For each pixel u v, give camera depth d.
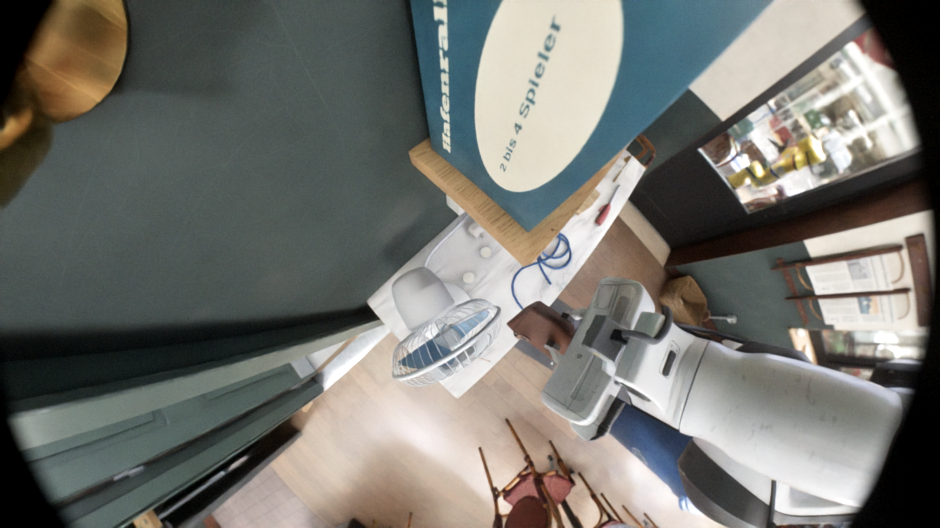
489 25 0.072
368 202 0.265
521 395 1.273
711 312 1.208
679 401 0.089
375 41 0.107
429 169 0.236
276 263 0.203
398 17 0.100
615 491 1.007
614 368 0.171
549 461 1.106
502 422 1.225
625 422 0.944
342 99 0.130
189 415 0.397
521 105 0.102
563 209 0.225
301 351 0.306
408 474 1.113
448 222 0.632
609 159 0.086
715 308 1.152
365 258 0.387
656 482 0.983
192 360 0.134
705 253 1.097
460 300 0.575
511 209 0.208
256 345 0.236
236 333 0.210
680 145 0.807
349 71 0.114
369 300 0.596
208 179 0.090
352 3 0.075
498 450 1.169
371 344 1.349
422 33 0.101
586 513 0.966
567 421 1.212
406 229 0.434
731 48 0.309
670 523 0.795
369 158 0.205
